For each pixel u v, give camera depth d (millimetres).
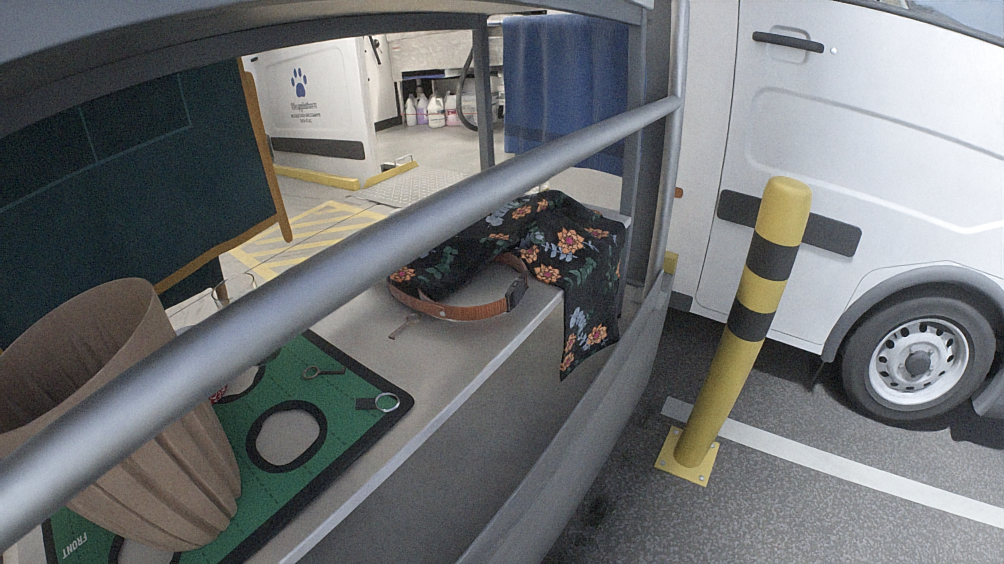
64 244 364
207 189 547
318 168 2429
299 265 202
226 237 601
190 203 533
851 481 983
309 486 358
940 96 629
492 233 741
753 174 1129
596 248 734
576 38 814
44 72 205
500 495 645
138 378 127
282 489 351
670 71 772
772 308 799
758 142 1076
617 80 821
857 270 1021
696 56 1054
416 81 3513
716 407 1002
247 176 602
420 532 583
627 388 1080
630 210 876
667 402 1441
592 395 740
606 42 786
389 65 3298
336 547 549
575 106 910
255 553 287
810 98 903
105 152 380
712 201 1263
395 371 511
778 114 993
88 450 102
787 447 1171
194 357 146
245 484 350
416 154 2585
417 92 3566
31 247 315
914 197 807
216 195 562
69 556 220
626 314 1061
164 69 372
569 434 688
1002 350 731
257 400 458
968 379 827
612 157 927
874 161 855
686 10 679
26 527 73
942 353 899
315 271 199
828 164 959
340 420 435
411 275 649
